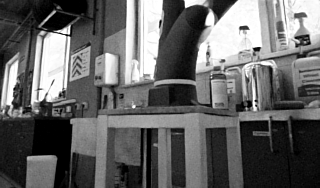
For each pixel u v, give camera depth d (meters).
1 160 4.860
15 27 8.012
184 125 0.613
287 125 0.971
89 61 3.703
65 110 4.183
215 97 1.261
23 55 7.192
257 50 1.357
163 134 1.019
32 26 7.004
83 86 3.754
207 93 2.035
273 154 0.997
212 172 1.204
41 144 3.477
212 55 2.062
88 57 3.748
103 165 0.707
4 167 4.574
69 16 3.766
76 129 2.382
